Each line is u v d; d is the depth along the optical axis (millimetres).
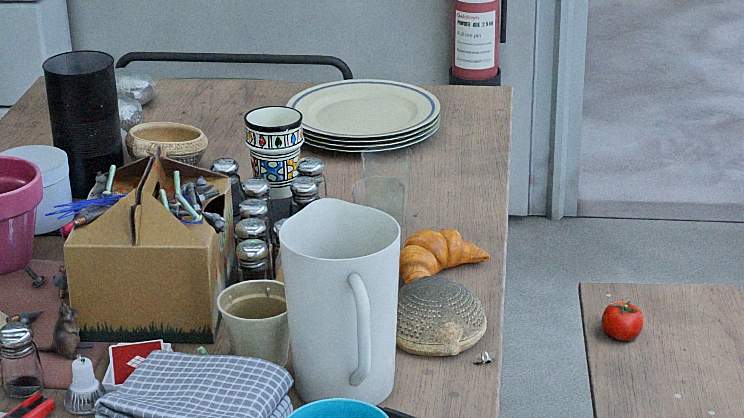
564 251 3424
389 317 1478
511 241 3477
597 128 4126
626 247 3437
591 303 2304
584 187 3756
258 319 1527
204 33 3434
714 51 4716
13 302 1739
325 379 1486
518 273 3326
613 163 3895
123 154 2020
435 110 2184
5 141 2210
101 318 1632
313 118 2193
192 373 1466
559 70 3396
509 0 3309
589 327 2235
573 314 3147
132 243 1585
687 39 4832
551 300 3206
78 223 1629
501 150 2143
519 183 3522
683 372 2110
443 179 2050
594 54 4710
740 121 4155
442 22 3353
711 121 4159
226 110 2313
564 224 3557
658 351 2166
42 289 1768
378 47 3400
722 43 4788
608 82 4468
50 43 3320
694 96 4345
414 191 2014
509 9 3319
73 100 1923
